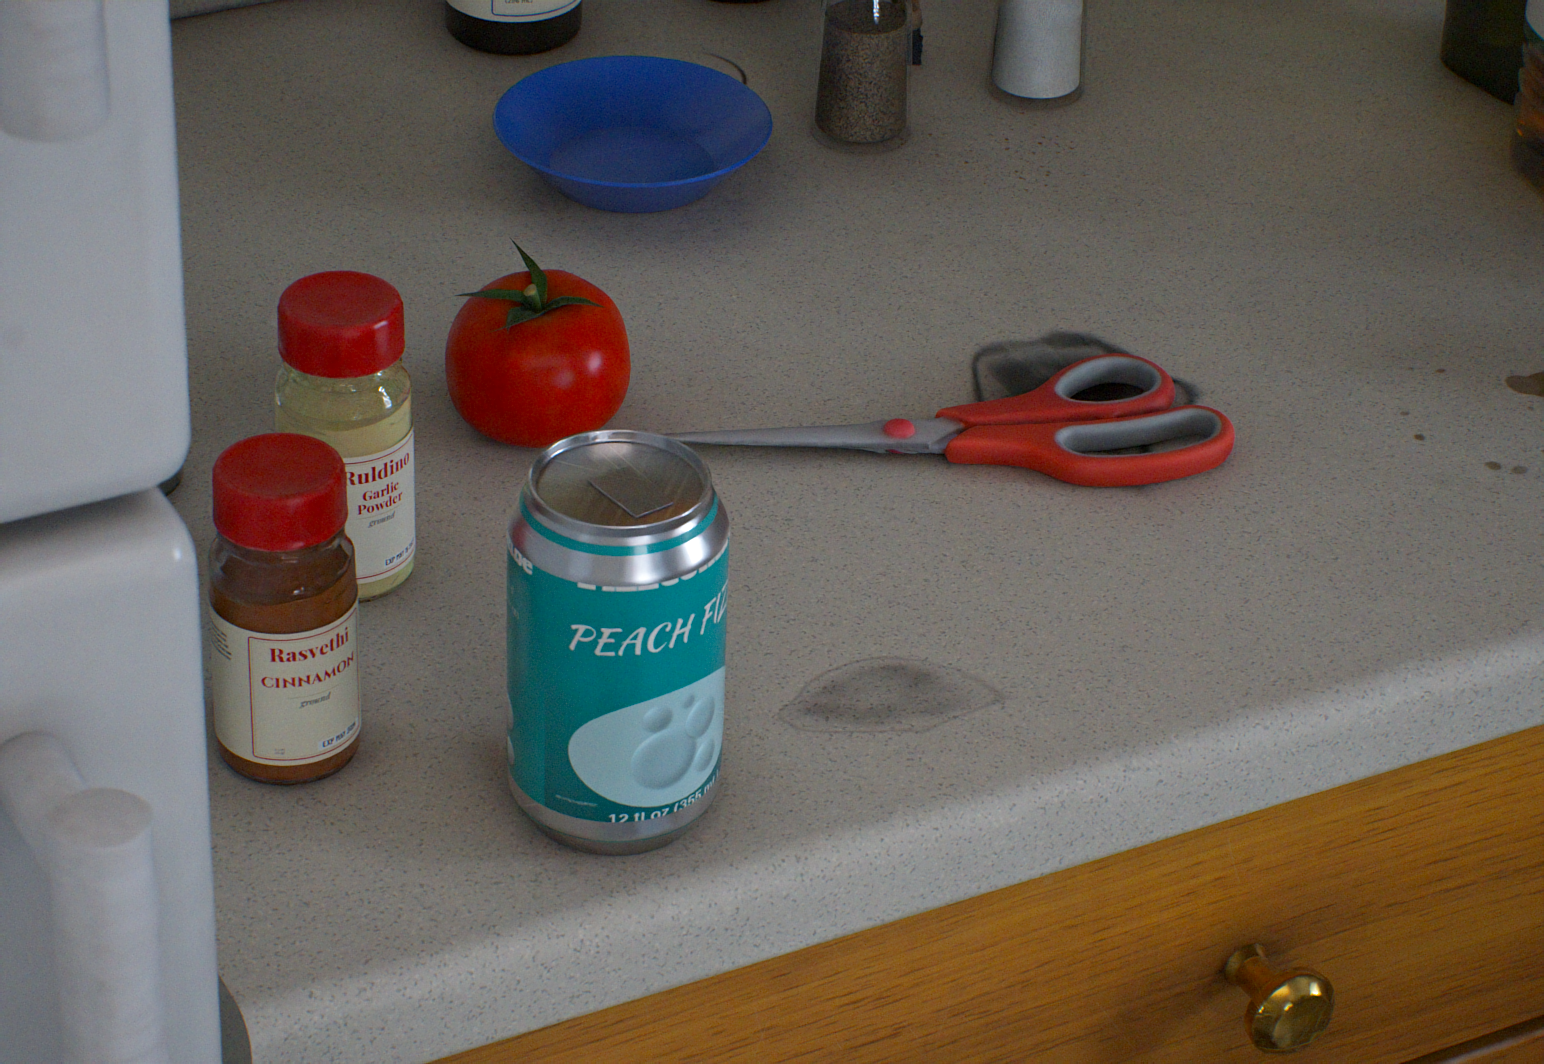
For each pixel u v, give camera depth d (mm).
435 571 1385
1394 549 1419
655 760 1232
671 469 1223
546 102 1639
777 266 1568
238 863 1249
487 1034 1233
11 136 821
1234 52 1735
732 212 1602
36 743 894
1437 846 1457
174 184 849
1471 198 1635
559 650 1212
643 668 1212
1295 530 1426
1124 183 1634
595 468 1222
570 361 1422
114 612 892
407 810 1274
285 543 1232
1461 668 1366
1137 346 1528
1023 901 1369
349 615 1260
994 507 1432
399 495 1351
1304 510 1437
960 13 1757
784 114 1673
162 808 926
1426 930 1479
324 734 1272
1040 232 1598
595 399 1432
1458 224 1616
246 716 1266
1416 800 1439
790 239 1586
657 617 1204
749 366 1505
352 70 1692
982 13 1758
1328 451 1471
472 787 1285
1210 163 1651
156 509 900
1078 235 1597
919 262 1575
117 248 846
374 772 1290
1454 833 1458
